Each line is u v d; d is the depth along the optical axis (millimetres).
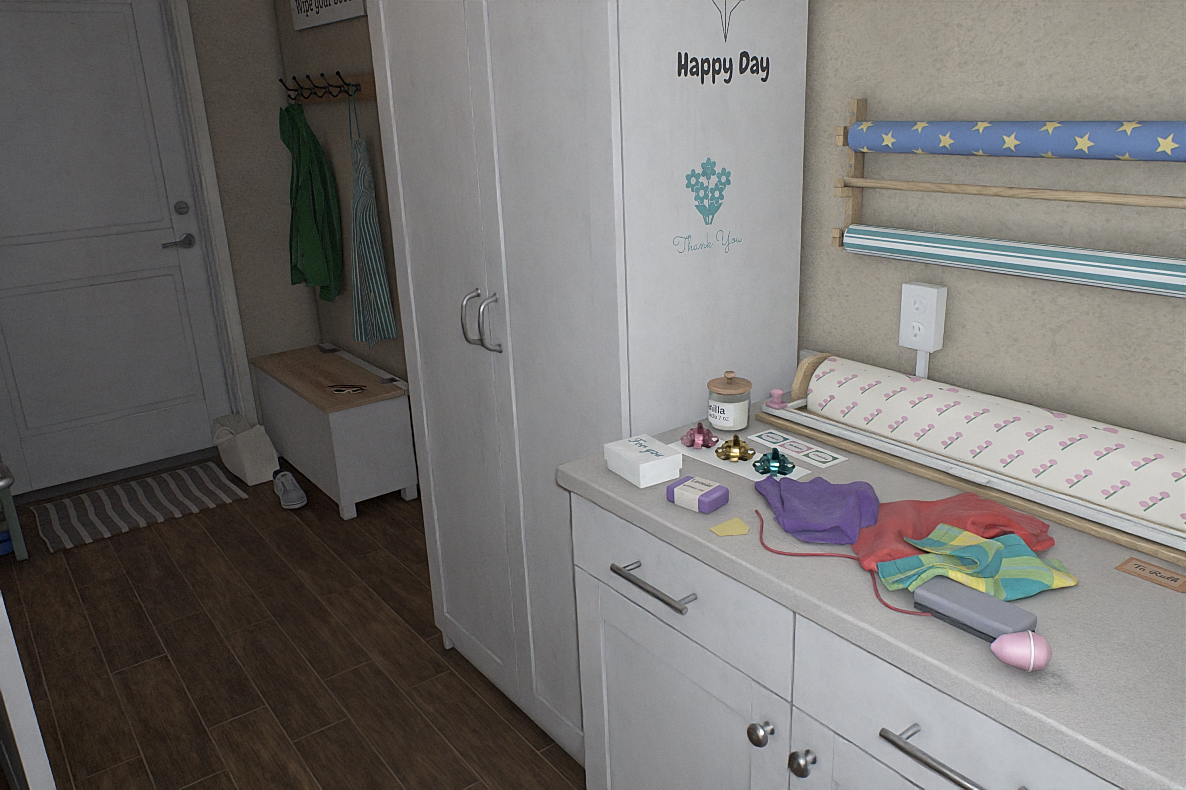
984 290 1514
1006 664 954
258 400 4162
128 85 3655
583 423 1726
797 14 1635
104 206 3702
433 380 2231
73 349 3754
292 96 3876
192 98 3700
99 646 2682
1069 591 1083
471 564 2292
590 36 1444
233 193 3890
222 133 3809
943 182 1530
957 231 1529
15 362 3640
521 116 1666
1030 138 1330
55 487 3825
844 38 1623
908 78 1540
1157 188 1270
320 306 4178
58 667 2587
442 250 2038
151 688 2476
